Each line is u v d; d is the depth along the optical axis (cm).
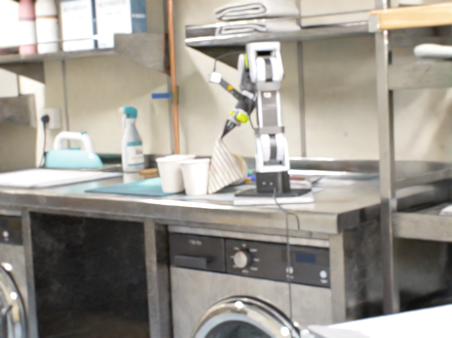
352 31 244.9
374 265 226.6
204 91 322.9
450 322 140.2
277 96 242.0
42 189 293.0
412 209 240.5
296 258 230.5
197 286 255.2
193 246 254.0
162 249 259.9
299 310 232.3
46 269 301.0
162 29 333.1
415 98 268.5
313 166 292.4
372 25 214.4
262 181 239.8
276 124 242.0
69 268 308.5
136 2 321.0
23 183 305.2
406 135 271.8
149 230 258.3
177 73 330.6
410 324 140.1
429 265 248.7
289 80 297.9
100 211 267.5
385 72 216.9
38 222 297.9
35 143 389.8
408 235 218.0
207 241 250.2
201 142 326.5
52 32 348.6
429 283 249.0
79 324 312.6
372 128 279.3
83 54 317.7
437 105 264.1
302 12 291.6
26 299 308.9
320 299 227.6
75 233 310.0
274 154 239.8
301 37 261.5
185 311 259.4
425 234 215.0
